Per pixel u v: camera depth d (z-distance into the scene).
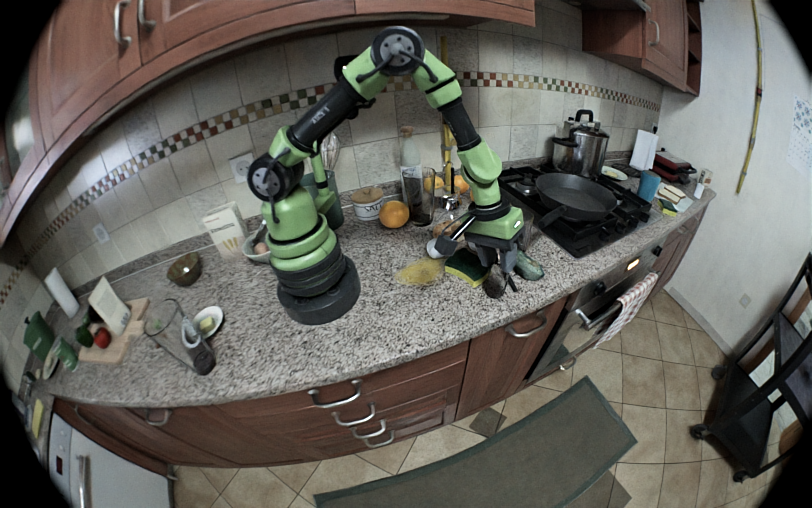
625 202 0.756
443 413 0.810
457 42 0.654
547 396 1.060
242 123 0.592
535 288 0.500
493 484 0.763
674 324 1.182
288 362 0.399
